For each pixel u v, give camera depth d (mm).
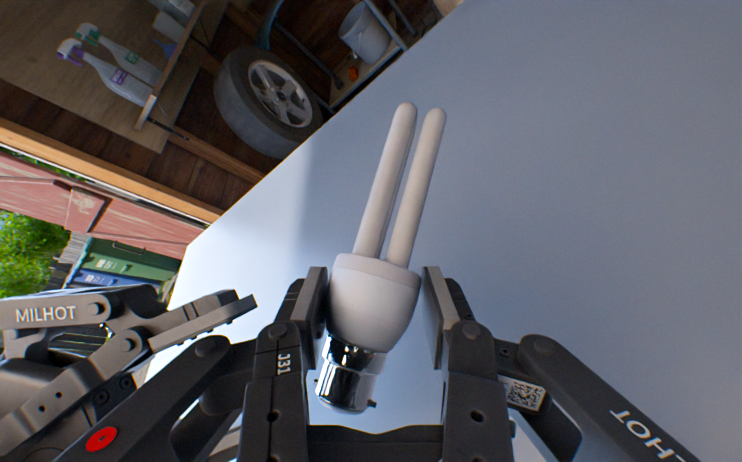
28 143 1052
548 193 254
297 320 96
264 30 1797
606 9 278
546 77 296
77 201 1355
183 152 1526
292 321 96
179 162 1493
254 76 1670
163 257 4172
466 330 87
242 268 635
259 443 55
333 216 467
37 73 1103
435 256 309
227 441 118
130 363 122
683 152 202
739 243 170
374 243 121
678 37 229
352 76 2003
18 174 1218
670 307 180
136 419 65
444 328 97
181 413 70
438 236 316
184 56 1603
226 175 1666
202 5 1498
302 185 581
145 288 139
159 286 4657
